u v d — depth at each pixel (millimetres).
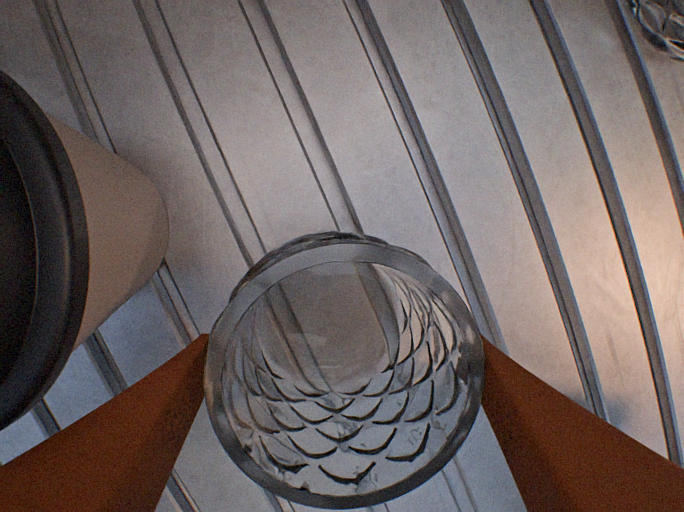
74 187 90
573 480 82
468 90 212
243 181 207
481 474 237
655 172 227
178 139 202
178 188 204
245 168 206
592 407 253
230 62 200
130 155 200
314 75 205
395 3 204
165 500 221
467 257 226
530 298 228
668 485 78
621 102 221
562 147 220
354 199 213
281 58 214
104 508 76
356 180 212
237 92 202
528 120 217
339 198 224
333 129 208
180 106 203
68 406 210
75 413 211
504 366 129
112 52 194
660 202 230
